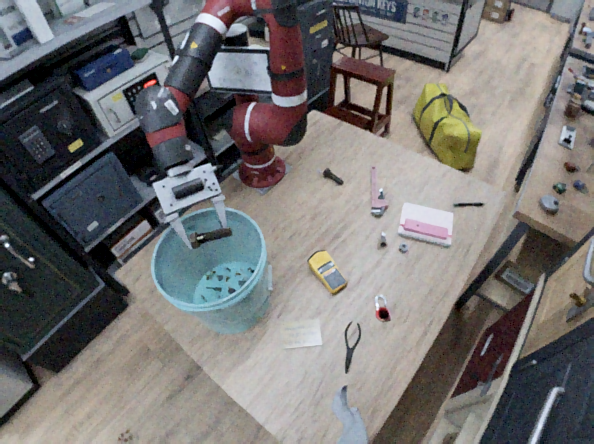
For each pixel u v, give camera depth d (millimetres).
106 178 1447
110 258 1952
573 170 1126
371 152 1431
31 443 1368
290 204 1277
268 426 807
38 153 1124
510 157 2407
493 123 2684
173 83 757
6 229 1090
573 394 492
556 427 479
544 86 3062
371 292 1026
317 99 2575
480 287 1510
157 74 1396
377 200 1229
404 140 2599
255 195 1321
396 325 952
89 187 1395
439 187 1277
